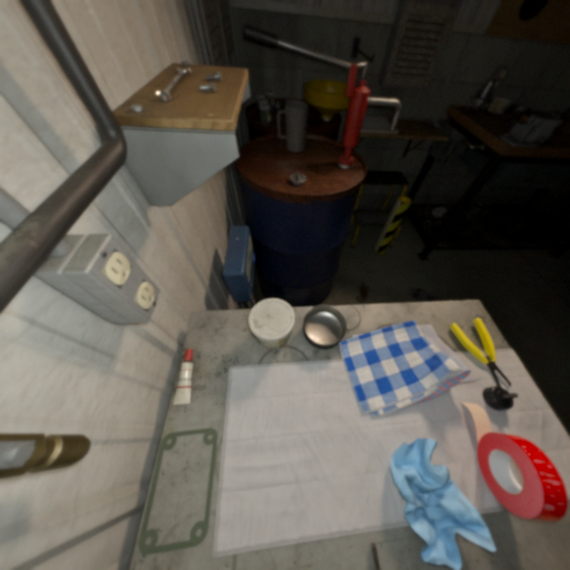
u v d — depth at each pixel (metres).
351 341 0.424
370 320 0.465
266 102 1.122
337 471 0.315
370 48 1.261
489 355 0.426
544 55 1.350
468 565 0.271
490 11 1.187
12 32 0.179
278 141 1.044
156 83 0.331
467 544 0.282
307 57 1.269
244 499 0.291
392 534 0.282
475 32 1.243
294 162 0.932
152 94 0.301
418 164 1.858
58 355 0.206
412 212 2.058
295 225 0.880
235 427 0.336
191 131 0.273
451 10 1.114
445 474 0.279
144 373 0.328
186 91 0.320
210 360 0.393
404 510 0.279
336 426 0.346
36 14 0.161
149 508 0.279
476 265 1.901
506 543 0.285
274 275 1.209
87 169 0.196
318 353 0.415
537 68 1.399
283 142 1.042
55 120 0.212
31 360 0.185
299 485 0.303
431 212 2.080
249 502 0.289
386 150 1.740
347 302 1.576
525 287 1.791
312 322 0.444
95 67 0.253
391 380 0.386
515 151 1.162
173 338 0.416
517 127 1.140
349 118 0.803
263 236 1.002
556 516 0.247
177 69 0.370
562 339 1.526
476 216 1.979
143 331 0.325
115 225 0.284
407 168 1.879
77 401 0.224
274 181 0.831
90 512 0.227
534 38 1.271
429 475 0.284
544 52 1.339
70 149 0.226
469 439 0.348
